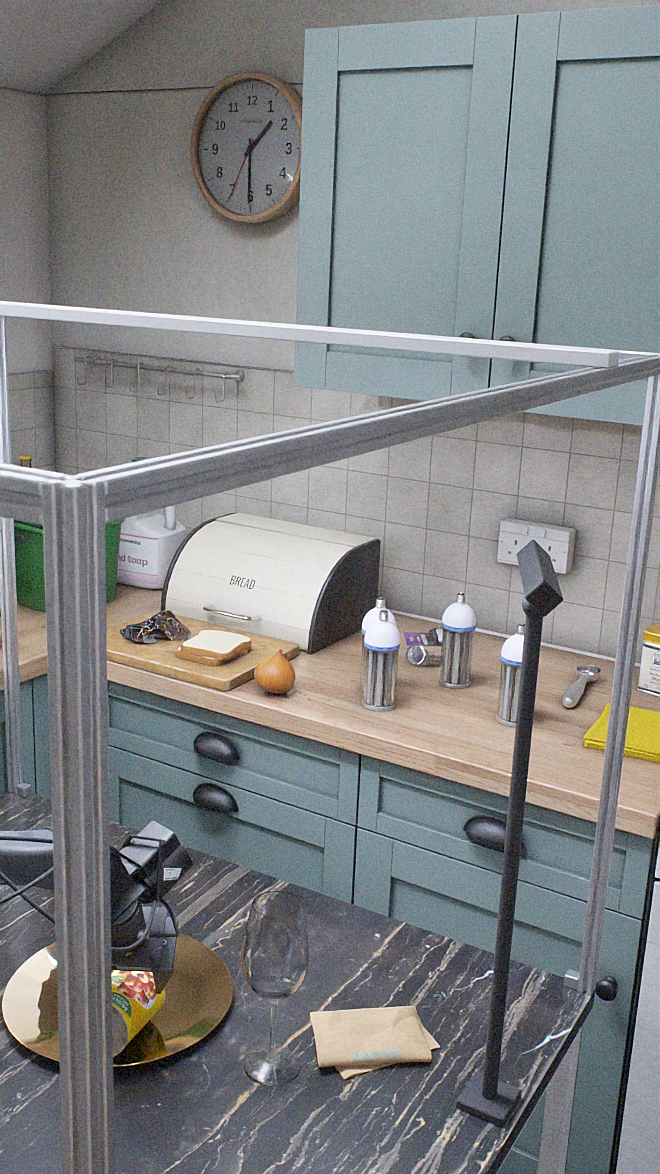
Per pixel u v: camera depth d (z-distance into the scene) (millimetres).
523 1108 1365
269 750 2050
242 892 1796
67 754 540
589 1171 1879
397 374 2056
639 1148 1796
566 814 1758
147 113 2603
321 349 2127
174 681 2094
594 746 1870
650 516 1403
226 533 2453
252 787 2080
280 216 2478
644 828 1671
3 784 2202
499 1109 1345
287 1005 1533
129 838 1349
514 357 1185
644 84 1740
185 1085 1379
